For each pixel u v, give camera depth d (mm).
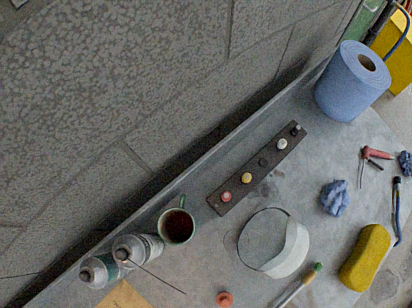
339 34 721
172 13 188
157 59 230
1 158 153
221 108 486
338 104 533
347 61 432
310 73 560
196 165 457
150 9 166
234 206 524
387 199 507
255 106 669
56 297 438
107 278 318
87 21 133
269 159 525
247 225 508
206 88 367
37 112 160
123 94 236
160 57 231
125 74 214
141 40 191
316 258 470
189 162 632
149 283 464
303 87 639
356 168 544
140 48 199
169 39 217
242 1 236
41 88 146
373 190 520
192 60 277
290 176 544
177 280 467
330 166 550
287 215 482
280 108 612
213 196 499
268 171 515
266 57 432
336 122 595
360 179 522
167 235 465
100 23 144
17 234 252
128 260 309
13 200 202
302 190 531
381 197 511
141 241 342
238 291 454
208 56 294
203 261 482
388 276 1110
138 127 314
